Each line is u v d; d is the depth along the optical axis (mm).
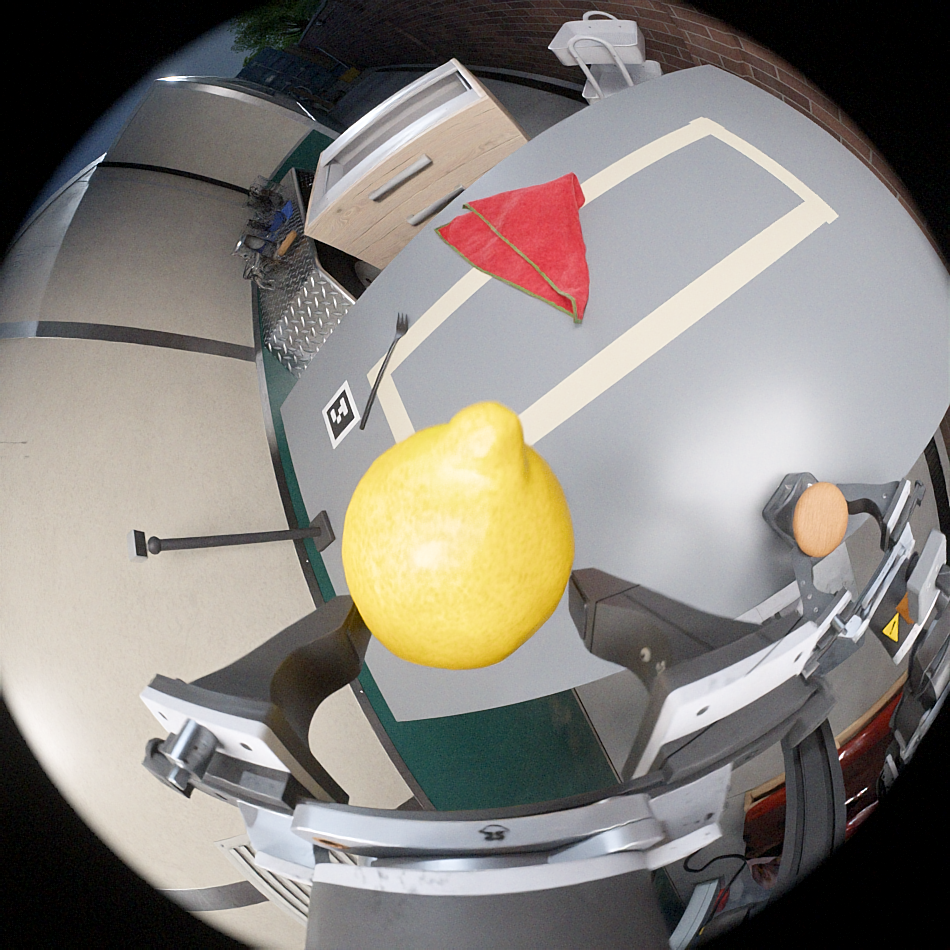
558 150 378
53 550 243
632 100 288
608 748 1055
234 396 754
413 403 519
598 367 372
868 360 180
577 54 361
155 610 393
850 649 333
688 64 314
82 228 311
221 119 659
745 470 285
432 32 951
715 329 296
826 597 143
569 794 799
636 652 90
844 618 122
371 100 2241
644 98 274
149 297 598
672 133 271
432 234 510
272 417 827
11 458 169
